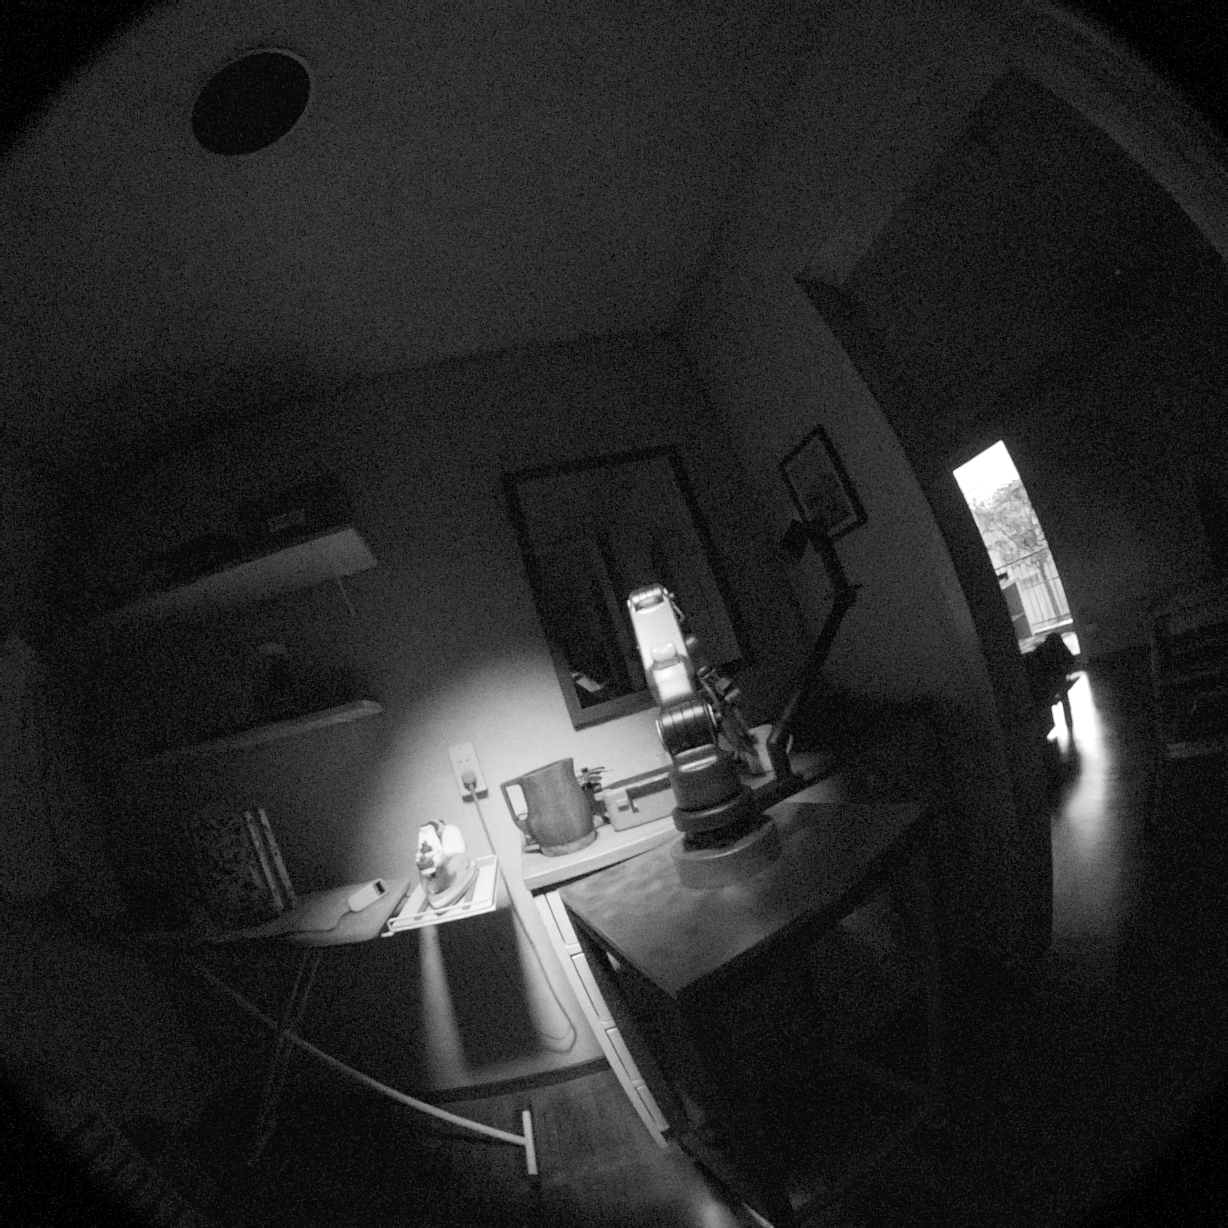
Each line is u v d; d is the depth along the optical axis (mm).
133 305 591
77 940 461
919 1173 281
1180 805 725
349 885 960
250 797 1036
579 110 680
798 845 566
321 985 931
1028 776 804
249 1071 721
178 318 742
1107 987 422
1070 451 2389
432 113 576
